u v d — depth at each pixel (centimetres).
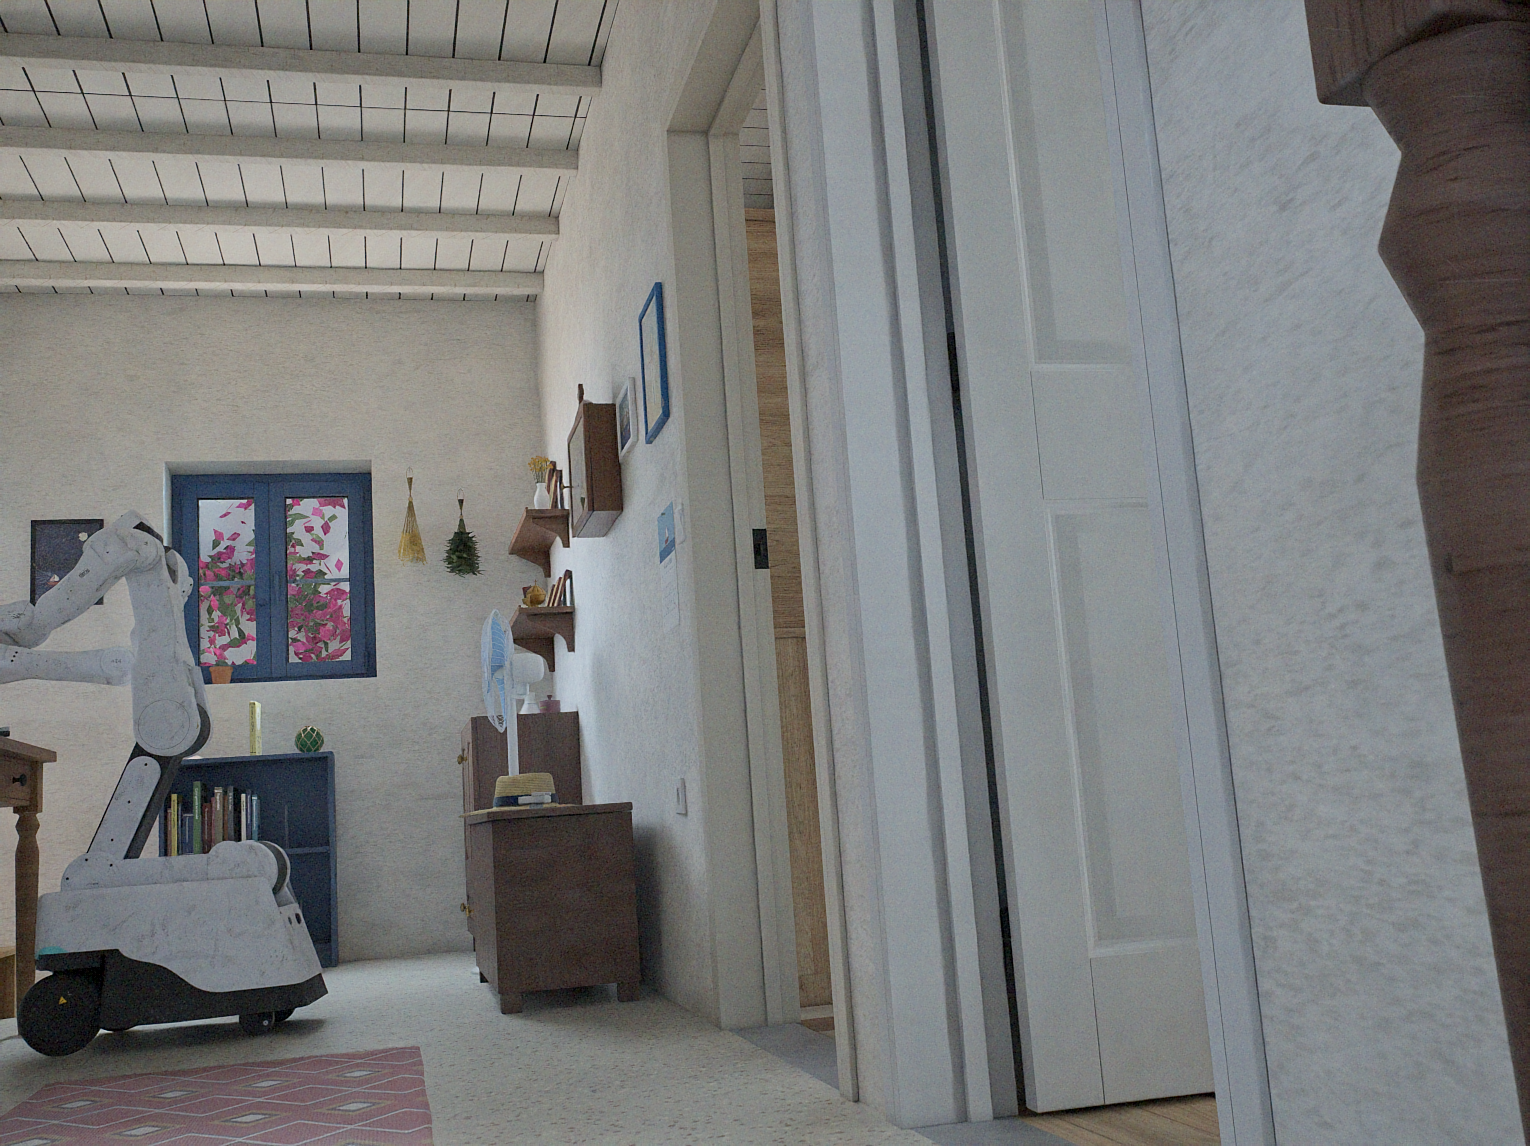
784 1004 325.1
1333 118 112.3
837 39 237.6
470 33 434.4
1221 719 128.4
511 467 641.7
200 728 391.6
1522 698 44.8
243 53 431.9
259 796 584.1
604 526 457.9
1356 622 111.2
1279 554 120.5
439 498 631.9
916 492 225.7
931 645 221.9
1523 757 44.7
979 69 236.9
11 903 565.7
